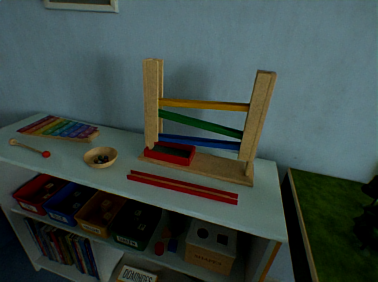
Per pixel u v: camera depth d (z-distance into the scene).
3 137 0.807
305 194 0.636
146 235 0.776
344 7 0.531
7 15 0.843
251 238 0.769
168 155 0.688
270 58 0.633
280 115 0.703
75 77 0.884
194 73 0.724
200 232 0.886
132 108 0.871
